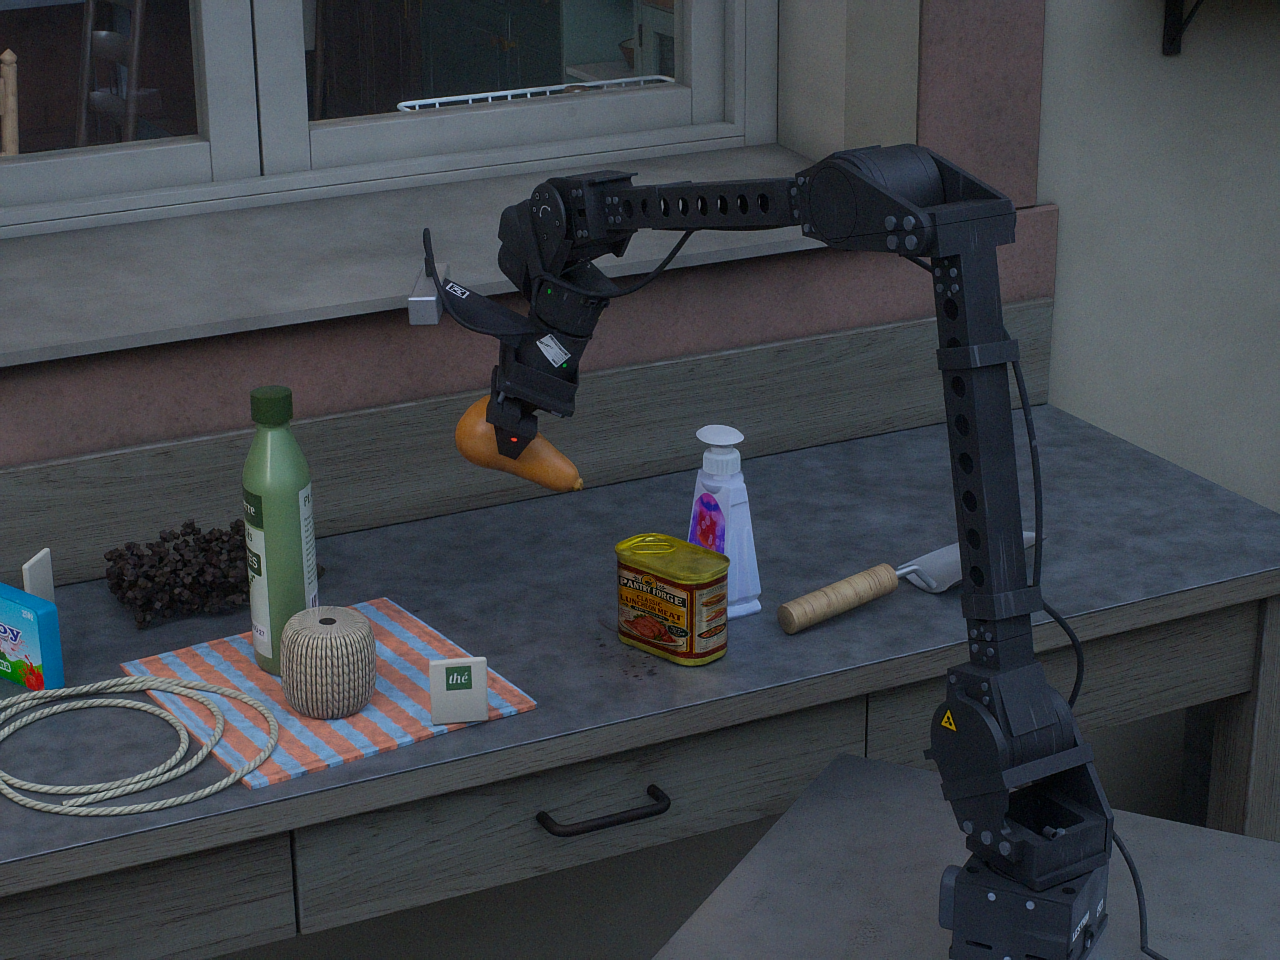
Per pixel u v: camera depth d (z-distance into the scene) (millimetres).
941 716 1712
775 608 2123
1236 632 2245
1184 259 2693
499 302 2306
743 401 2456
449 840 1913
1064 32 2523
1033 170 2544
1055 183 2578
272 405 1927
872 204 1660
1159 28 2578
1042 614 2105
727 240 2395
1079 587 2160
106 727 1912
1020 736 1681
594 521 2322
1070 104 2555
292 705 1913
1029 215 2560
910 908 1786
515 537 2286
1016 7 2471
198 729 1899
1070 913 1663
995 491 1670
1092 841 1697
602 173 2022
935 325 2536
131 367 2158
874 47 2520
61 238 2368
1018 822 1743
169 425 2191
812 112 2656
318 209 2469
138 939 1816
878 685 2028
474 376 2318
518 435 2094
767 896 1804
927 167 1703
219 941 1849
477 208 2480
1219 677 2254
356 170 2513
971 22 2451
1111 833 1706
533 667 2012
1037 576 1687
